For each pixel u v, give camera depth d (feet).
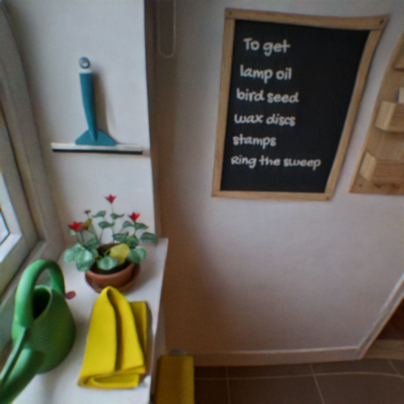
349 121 2.391
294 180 2.718
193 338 4.127
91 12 1.579
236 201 2.869
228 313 3.829
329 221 3.025
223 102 2.297
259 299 3.685
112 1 1.552
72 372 1.516
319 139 2.501
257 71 2.195
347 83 2.240
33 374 1.324
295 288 3.584
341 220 3.021
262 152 2.558
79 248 1.922
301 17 1.966
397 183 2.736
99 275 1.913
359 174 2.679
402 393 4.214
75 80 1.785
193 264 3.333
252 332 4.075
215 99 2.333
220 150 2.516
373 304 3.827
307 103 2.331
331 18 1.969
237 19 1.987
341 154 2.556
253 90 2.272
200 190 2.792
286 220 3.008
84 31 1.632
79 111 1.893
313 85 2.253
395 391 4.215
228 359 4.375
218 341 4.180
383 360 4.578
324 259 3.323
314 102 2.327
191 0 1.948
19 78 1.682
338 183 2.777
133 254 1.917
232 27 2.007
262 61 2.156
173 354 2.201
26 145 1.822
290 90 2.275
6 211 1.774
